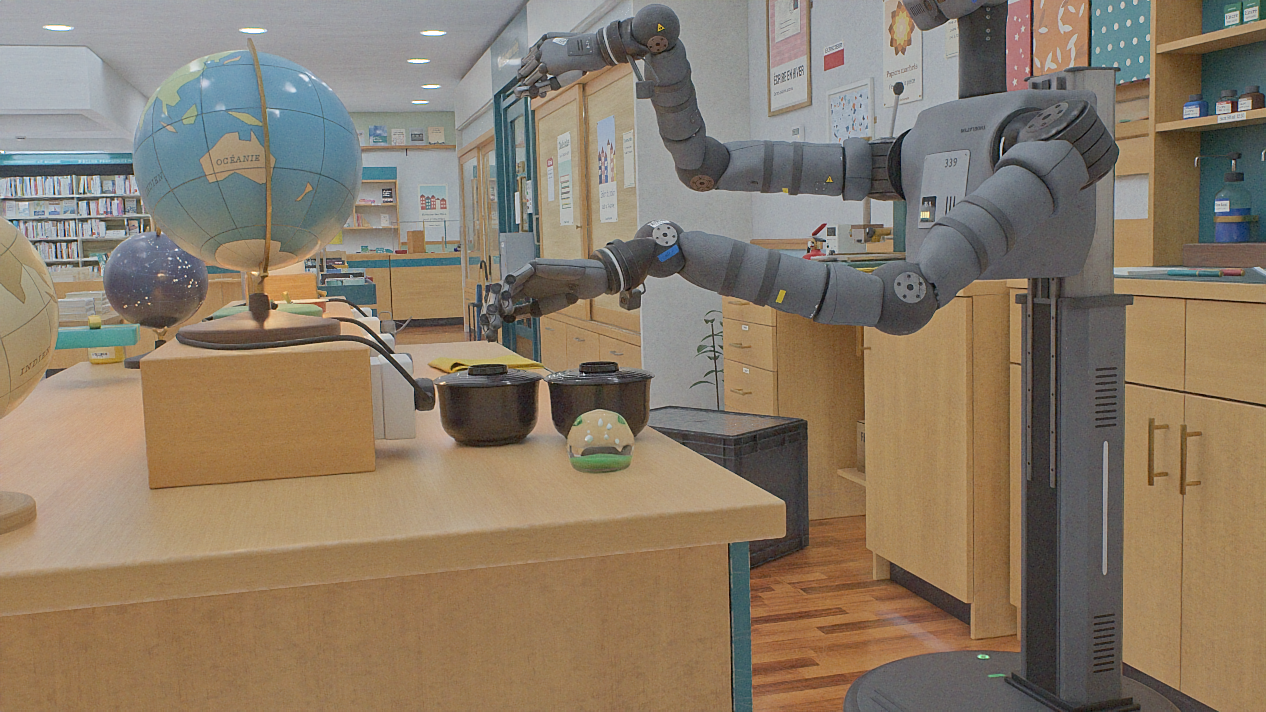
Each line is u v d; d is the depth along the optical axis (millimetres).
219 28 9693
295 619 954
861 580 3459
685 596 1039
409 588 975
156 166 1236
